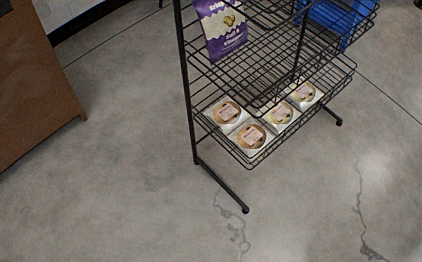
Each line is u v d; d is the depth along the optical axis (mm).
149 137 1522
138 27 1885
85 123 1567
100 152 1489
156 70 1717
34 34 1069
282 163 1446
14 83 1133
